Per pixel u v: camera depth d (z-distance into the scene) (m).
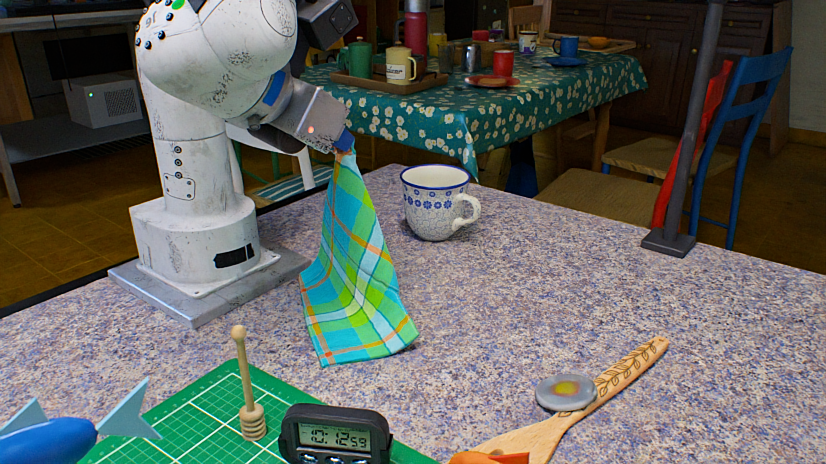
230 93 0.466
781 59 2.100
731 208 2.437
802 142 4.160
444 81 2.133
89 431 0.283
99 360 0.603
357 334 0.641
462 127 1.768
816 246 2.698
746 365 0.604
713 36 0.717
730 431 0.520
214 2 0.410
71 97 3.580
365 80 2.058
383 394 0.561
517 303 0.708
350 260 0.653
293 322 0.668
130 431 0.297
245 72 0.437
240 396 0.553
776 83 2.191
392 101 1.918
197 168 0.665
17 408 0.539
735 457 0.493
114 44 4.369
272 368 0.594
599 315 0.685
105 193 3.218
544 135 4.293
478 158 3.806
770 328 0.664
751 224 2.912
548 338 0.644
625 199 1.969
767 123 4.264
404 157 3.629
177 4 0.428
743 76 1.951
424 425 0.525
